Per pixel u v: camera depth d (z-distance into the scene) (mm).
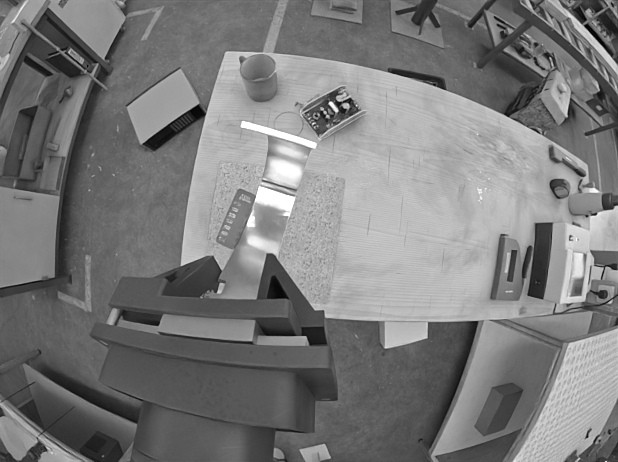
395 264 570
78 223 1345
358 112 531
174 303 86
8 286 746
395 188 573
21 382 1207
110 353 73
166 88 1247
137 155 1390
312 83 564
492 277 591
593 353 671
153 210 1395
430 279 576
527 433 649
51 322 1298
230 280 144
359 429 1461
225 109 548
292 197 211
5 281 711
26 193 864
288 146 172
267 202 209
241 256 170
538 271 570
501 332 1304
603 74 883
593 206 509
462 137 590
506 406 1163
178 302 86
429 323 1504
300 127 560
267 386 65
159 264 1393
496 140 600
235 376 68
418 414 1494
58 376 1280
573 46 821
